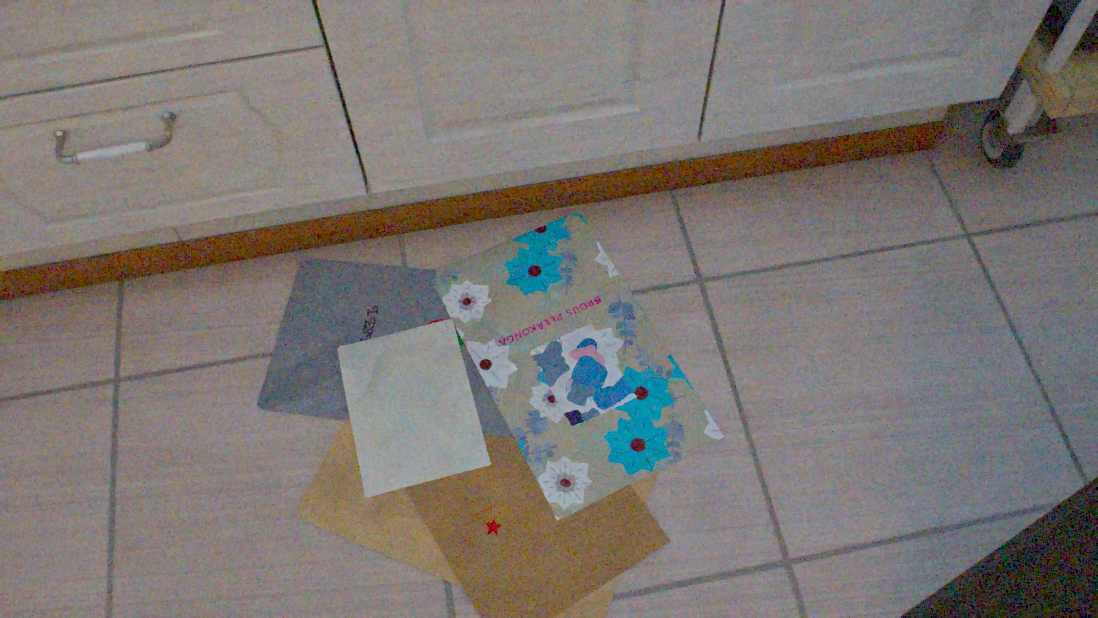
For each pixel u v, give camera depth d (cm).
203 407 103.0
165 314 108.9
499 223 114.7
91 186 88.1
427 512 96.5
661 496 97.4
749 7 84.6
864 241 112.8
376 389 103.3
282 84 82.0
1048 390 102.8
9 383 104.6
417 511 96.8
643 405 102.4
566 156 98.0
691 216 114.9
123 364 105.7
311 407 102.7
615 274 110.7
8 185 85.8
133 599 92.5
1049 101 100.5
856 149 116.8
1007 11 91.1
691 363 105.0
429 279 110.7
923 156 119.2
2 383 104.6
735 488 97.7
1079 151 119.5
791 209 115.3
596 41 84.7
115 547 95.2
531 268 111.3
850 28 89.3
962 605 75.9
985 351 105.3
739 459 99.3
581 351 105.7
